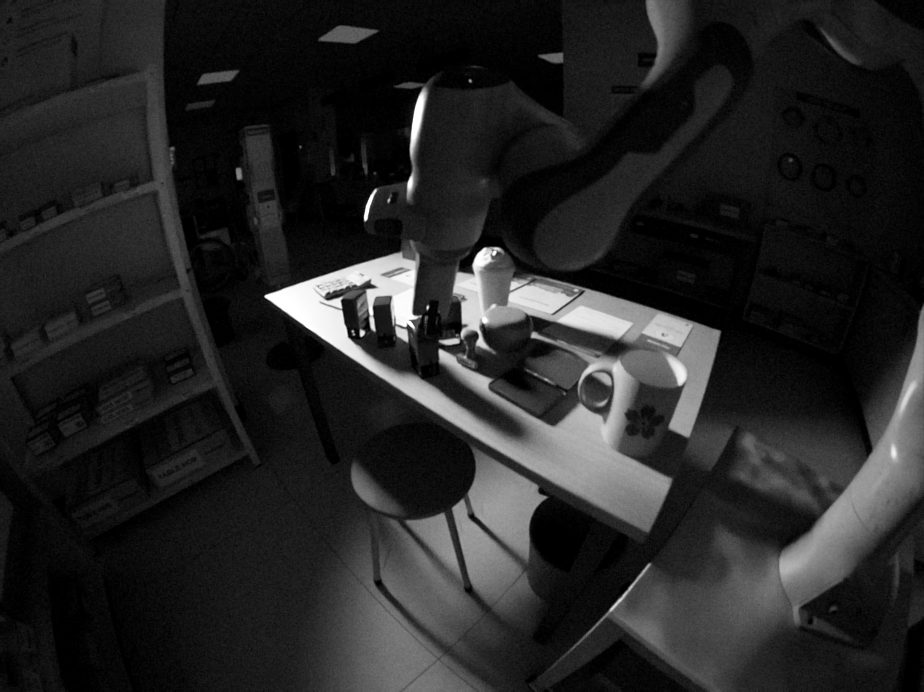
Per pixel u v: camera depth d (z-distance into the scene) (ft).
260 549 3.291
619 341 2.369
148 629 2.050
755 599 0.820
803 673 0.462
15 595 0.801
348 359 2.337
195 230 9.979
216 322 7.210
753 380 5.670
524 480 4.264
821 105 4.287
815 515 1.031
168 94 11.176
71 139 2.132
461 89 0.774
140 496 3.103
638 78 7.470
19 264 2.053
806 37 3.647
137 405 3.043
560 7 8.189
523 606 2.826
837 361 5.898
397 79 19.177
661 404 1.293
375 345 2.416
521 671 2.239
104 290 2.551
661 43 0.553
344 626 2.627
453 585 3.072
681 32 0.499
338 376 6.404
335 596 2.907
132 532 3.072
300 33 9.266
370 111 29.351
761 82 5.221
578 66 8.430
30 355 1.865
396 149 33.101
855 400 4.442
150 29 2.233
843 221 5.038
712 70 0.502
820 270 5.940
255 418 5.325
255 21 7.280
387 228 1.183
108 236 2.975
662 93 0.564
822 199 5.297
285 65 12.639
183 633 2.168
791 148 5.415
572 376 1.921
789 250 6.451
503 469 4.445
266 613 2.622
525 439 1.606
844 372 5.392
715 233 6.245
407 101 28.136
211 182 21.036
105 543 2.782
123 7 1.770
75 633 1.425
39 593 1.027
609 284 10.281
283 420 5.309
